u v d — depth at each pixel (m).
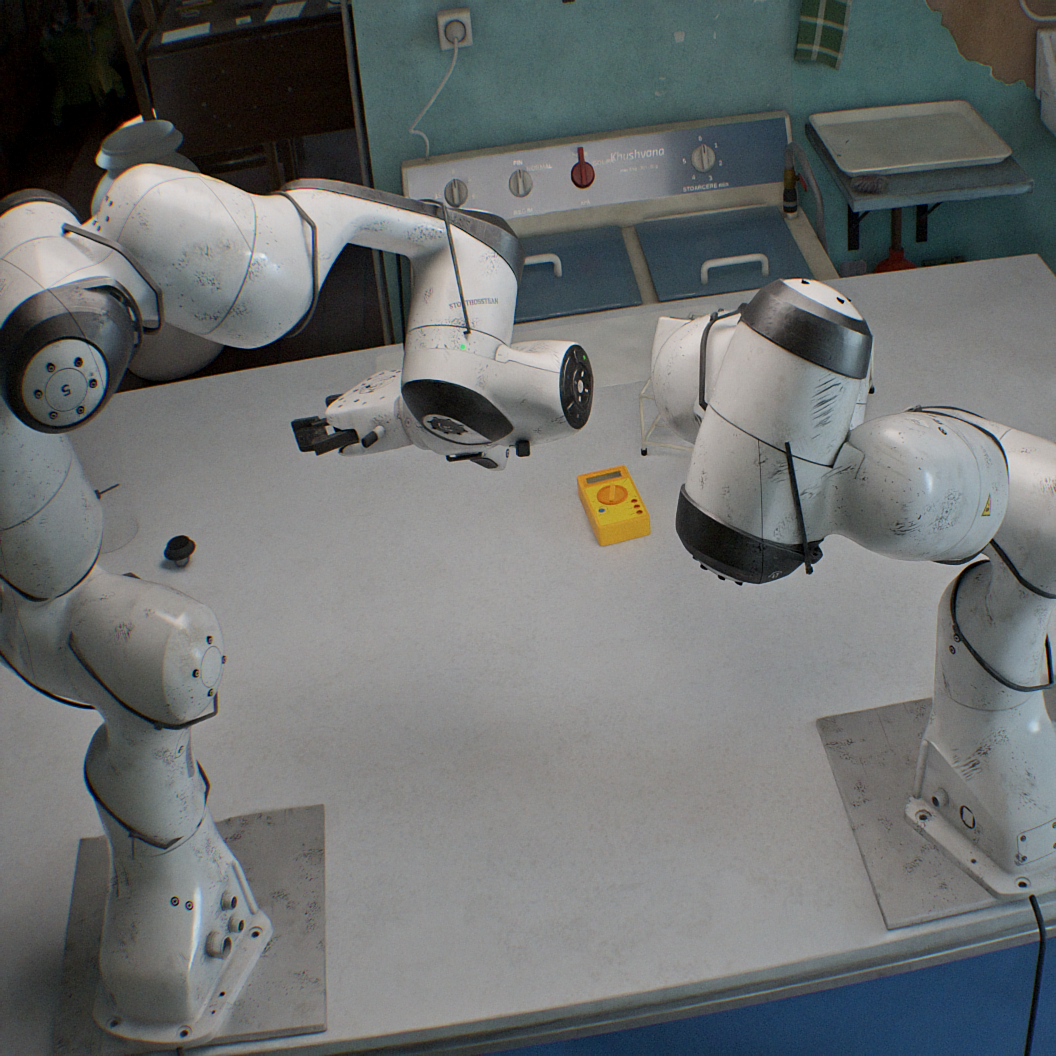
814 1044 2.109
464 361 1.337
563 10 2.836
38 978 1.477
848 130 2.985
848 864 1.571
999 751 1.517
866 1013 2.146
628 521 2.023
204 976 1.429
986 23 2.991
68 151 5.848
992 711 1.509
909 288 2.559
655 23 2.880
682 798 1.661
